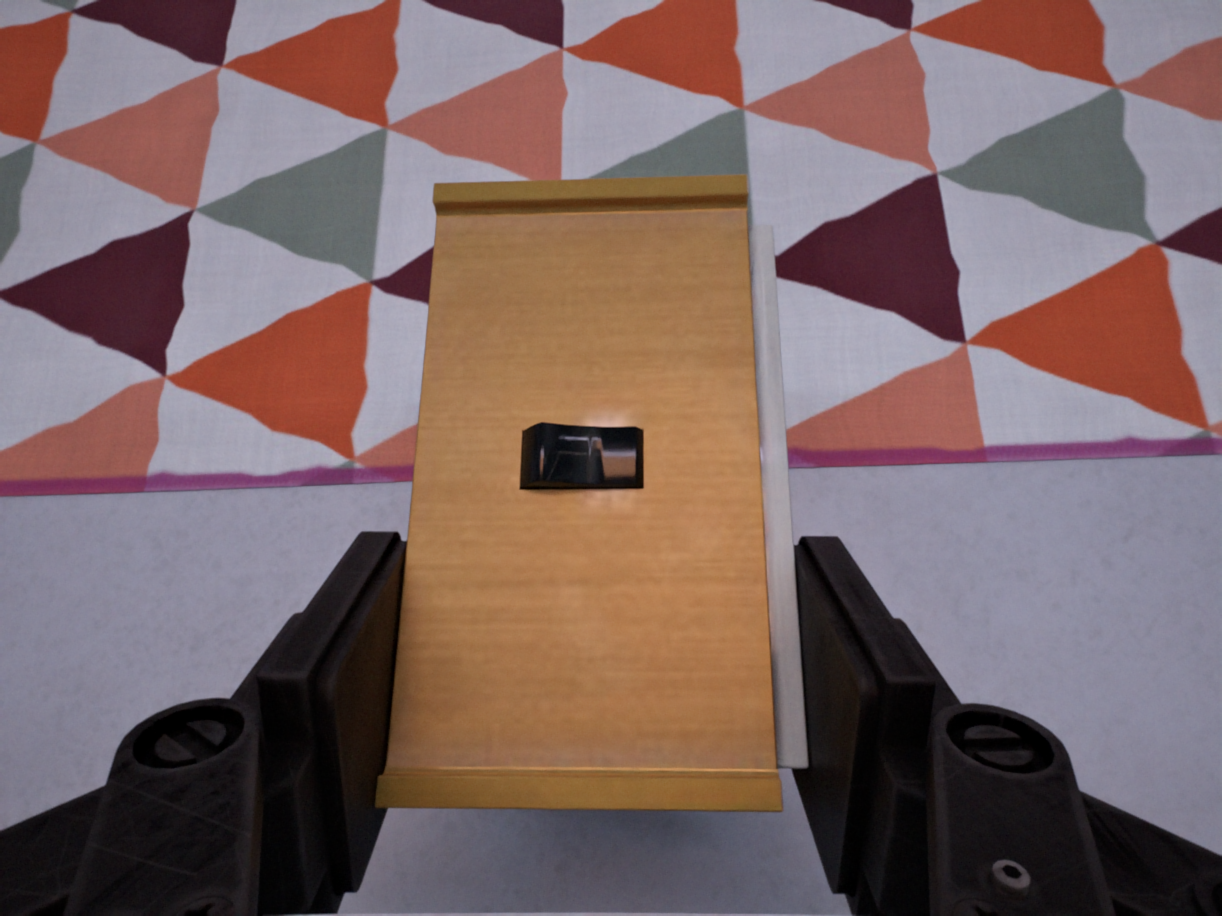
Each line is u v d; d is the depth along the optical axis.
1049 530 0.214
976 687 0.202
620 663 0.108
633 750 0.104
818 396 0.230
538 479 0.113
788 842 0.192
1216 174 0.248
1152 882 0.070
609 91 0.271
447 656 0.109
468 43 0.281
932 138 0.257
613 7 0.283
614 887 0.191
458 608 0.111
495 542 0.114
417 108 0.272
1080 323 0.233
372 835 0.101
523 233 0.130
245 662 0.213
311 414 0.236
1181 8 0.270
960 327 0.235
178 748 0.077
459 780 0.101
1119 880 0.070
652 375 0.121
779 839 0.192
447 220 0.132
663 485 0.116
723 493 0.115
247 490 0.229
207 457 0.233
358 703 0.094
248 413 0.237
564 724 0.106
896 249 0.244
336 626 0.092
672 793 0.100
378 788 0.102
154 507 0.229
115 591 0.221
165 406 0.239
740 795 0.099
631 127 0.265
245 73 0.281
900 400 0.228
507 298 0.127
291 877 0.082
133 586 0.222
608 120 0.266
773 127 0.262
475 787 0.101
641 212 0.131
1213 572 0.208
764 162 0.258
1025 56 0.266
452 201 0.130
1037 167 0.252
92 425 0.238
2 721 0.211
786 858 0.191
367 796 0.098
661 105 0.267
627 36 0.278
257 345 0.244
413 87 0.275
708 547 0.112
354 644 0.092
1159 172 0.249
